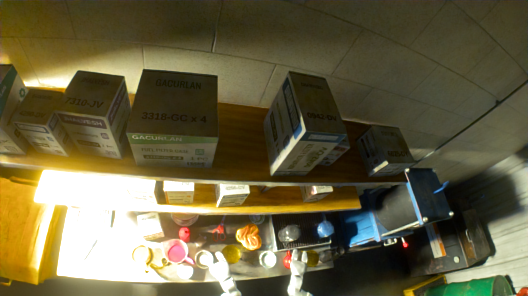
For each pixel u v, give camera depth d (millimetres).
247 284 1909
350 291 2141
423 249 2290
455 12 545
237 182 660
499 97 945
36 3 386
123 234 1064
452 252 1938
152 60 621
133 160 580
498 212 1970
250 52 651
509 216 1840
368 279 2272
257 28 584
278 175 703
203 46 611
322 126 534
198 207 904
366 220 1376
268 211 994
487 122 1170
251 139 747
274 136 686
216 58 654
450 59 715
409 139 1231
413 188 1082
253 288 1904
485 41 635
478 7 522
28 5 382
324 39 633
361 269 2316
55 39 483
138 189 719
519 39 614
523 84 825
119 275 948
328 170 782
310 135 528
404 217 1142
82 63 573
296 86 582
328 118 556
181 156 569
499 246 1883
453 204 2134
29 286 1236
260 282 1953
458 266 1837
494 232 1974
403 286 2338
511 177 1878
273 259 1249
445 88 860
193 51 620
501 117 1135
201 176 626
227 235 1257
